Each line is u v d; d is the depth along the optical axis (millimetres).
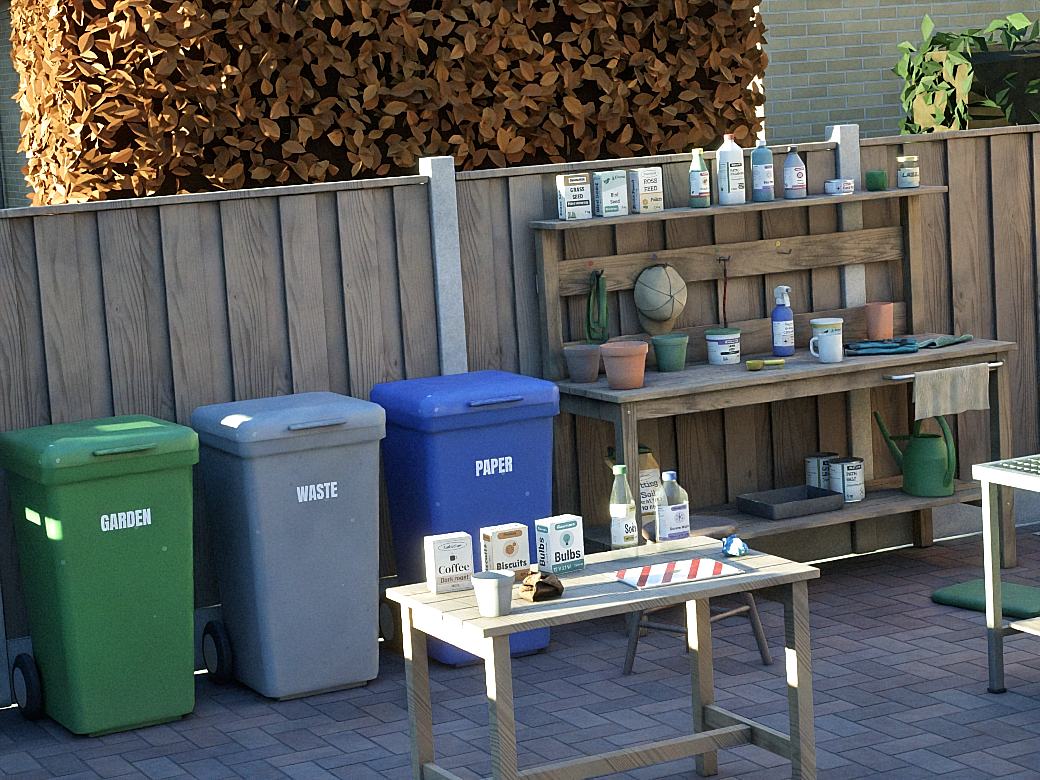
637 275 7988
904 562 8377
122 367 7233
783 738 5651
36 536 6720
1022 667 6872
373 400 7401
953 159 8614
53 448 6521
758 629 7057
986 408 7974
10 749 6674
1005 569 8166
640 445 7772
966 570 8190
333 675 7048
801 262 8290
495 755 5214
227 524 7045
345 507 6974
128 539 6674
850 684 6802
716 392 7571
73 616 6630
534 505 7269
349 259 7548
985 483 6539
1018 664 6907
